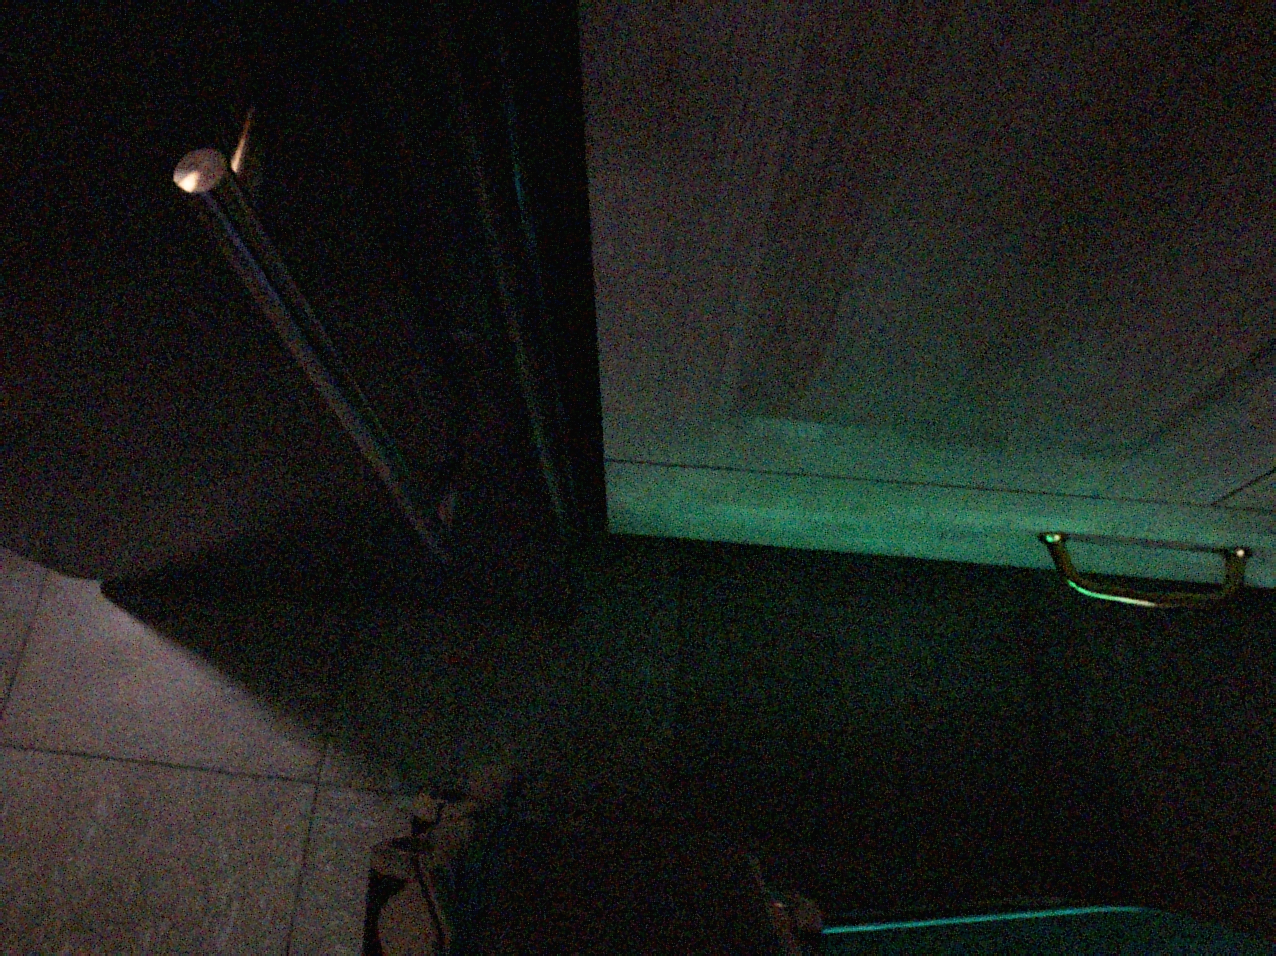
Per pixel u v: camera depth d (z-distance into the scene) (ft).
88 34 0.796
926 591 3.058
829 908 2.700
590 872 0.404
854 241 1.434
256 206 0.780
